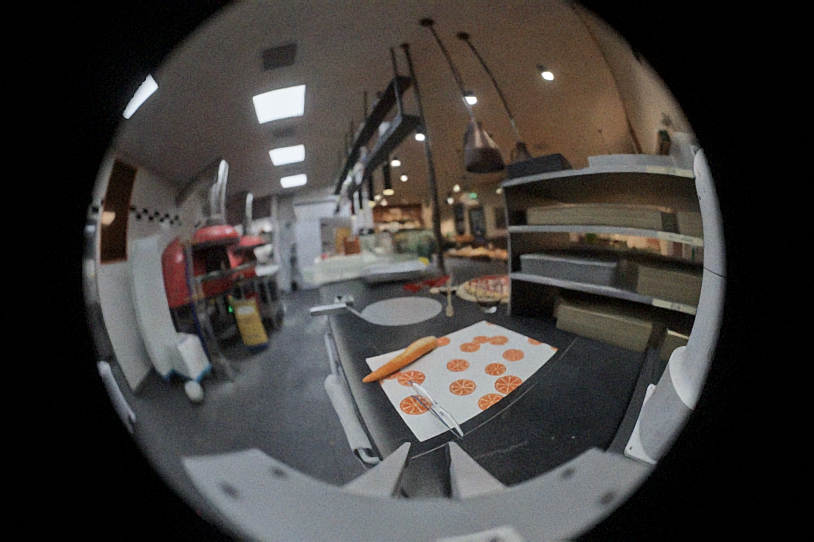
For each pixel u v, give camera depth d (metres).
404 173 5.514
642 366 0.094
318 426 0.996
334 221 5.852
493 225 7.067
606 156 0.179
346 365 0.385
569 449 0.082
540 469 0.079
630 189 0.201
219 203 1.622
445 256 3.902
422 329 0.539
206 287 1.503
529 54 0.593
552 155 0.318
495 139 3.102
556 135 2.250
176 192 1.471
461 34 0.598
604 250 0.527
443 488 0.100
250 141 1.879
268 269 2.896
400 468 0.069
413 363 0.382
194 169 1.516
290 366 1.769
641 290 0.156
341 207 3.507
